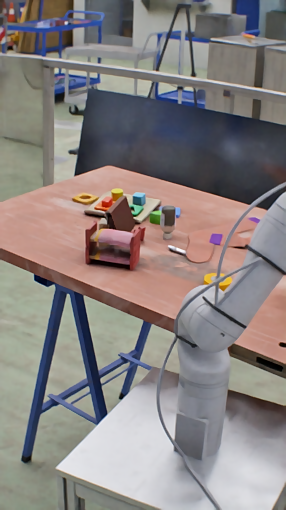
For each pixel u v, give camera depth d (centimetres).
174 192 224.4
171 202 216.0
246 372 284.5
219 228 197.8
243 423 141.6
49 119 352.2
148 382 154.1
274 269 116.2
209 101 578.9
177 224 200.0
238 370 285.7
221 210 211.6
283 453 132.9
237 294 116.6
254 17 956.4
